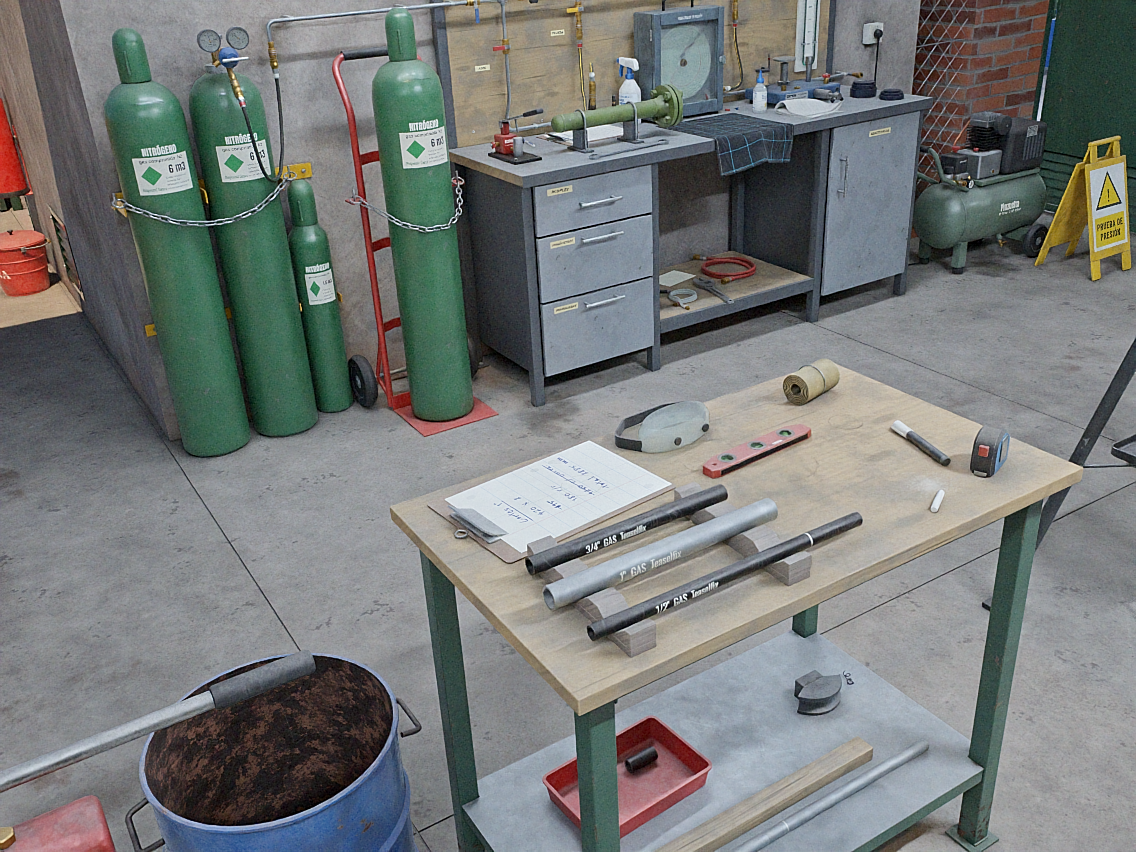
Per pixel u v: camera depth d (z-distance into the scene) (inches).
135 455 146.58
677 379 160.84
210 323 137.81
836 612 107.23
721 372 162.40
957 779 76.26
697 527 58.58
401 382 164.87
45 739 96.27
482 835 73.95
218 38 125.88
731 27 174.68
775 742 80.33
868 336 172.50
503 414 152.72
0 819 87.98
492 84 155.64
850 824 73.04
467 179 156.29
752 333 176.16
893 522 61.76
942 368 159.73
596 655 52.16
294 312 144.19
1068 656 99.65
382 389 162.80
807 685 83.34
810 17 181.90
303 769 76.72
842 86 187.63
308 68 142.10
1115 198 190.58
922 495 64.33
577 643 53.08
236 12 134.98
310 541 124.22
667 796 73.57
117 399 164.16
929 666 99.23
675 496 63.71
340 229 152.40
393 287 160.09
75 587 118.04
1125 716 92.32
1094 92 213.35
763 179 181.61
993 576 111.54
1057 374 155.82
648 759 78.17
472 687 99.59
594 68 163.75
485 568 59.49
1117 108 209.79
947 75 214.64
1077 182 190.12
